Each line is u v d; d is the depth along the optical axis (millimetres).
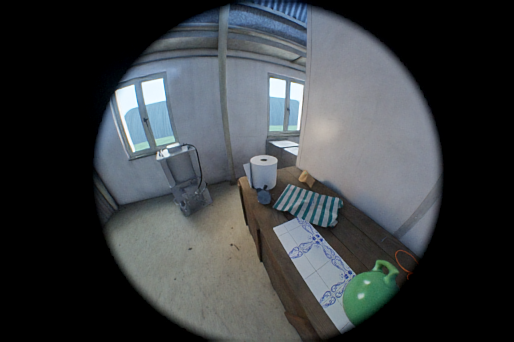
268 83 1543
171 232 1013
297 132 2249
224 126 1343
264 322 450
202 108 1301
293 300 288
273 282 580
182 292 543
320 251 387
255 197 695
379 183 488
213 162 1747
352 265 317
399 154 368
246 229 1161
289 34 833
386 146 421
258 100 1577
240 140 1777
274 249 408
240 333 376
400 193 385
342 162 698
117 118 786
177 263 740
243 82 1352
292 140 2240
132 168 1136
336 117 652
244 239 1053
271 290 651
